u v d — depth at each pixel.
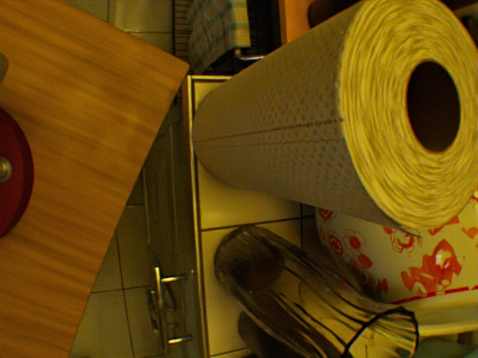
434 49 0.127
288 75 0.146
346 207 0.145
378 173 0.119
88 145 0.352
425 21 0.123
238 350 0.365
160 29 1.073
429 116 0.152
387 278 0.230
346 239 0.261
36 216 0.337
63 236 0.350
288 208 0.369
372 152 0.117
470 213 0.191
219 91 0.265
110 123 0.359
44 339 0.348
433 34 0.126
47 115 0.332
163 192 0.589
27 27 0.312
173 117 0.433
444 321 0.256
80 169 0.351
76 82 0.340
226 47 0.410
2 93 0.311
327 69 0.117
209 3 0.435
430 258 0.204
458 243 0.194
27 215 0.333
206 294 0.344
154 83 0.372
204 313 0.346
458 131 0.135
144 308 1.141
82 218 0.356
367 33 0.112
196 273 0.341
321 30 0.135
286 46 0.172
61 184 0.345
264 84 0.171
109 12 1.005
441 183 0.134
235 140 0.212
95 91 0.349
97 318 1.082
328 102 0.116
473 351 0.382
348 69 0.110
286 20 0.349
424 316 0.237
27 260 0.336
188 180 0.341
